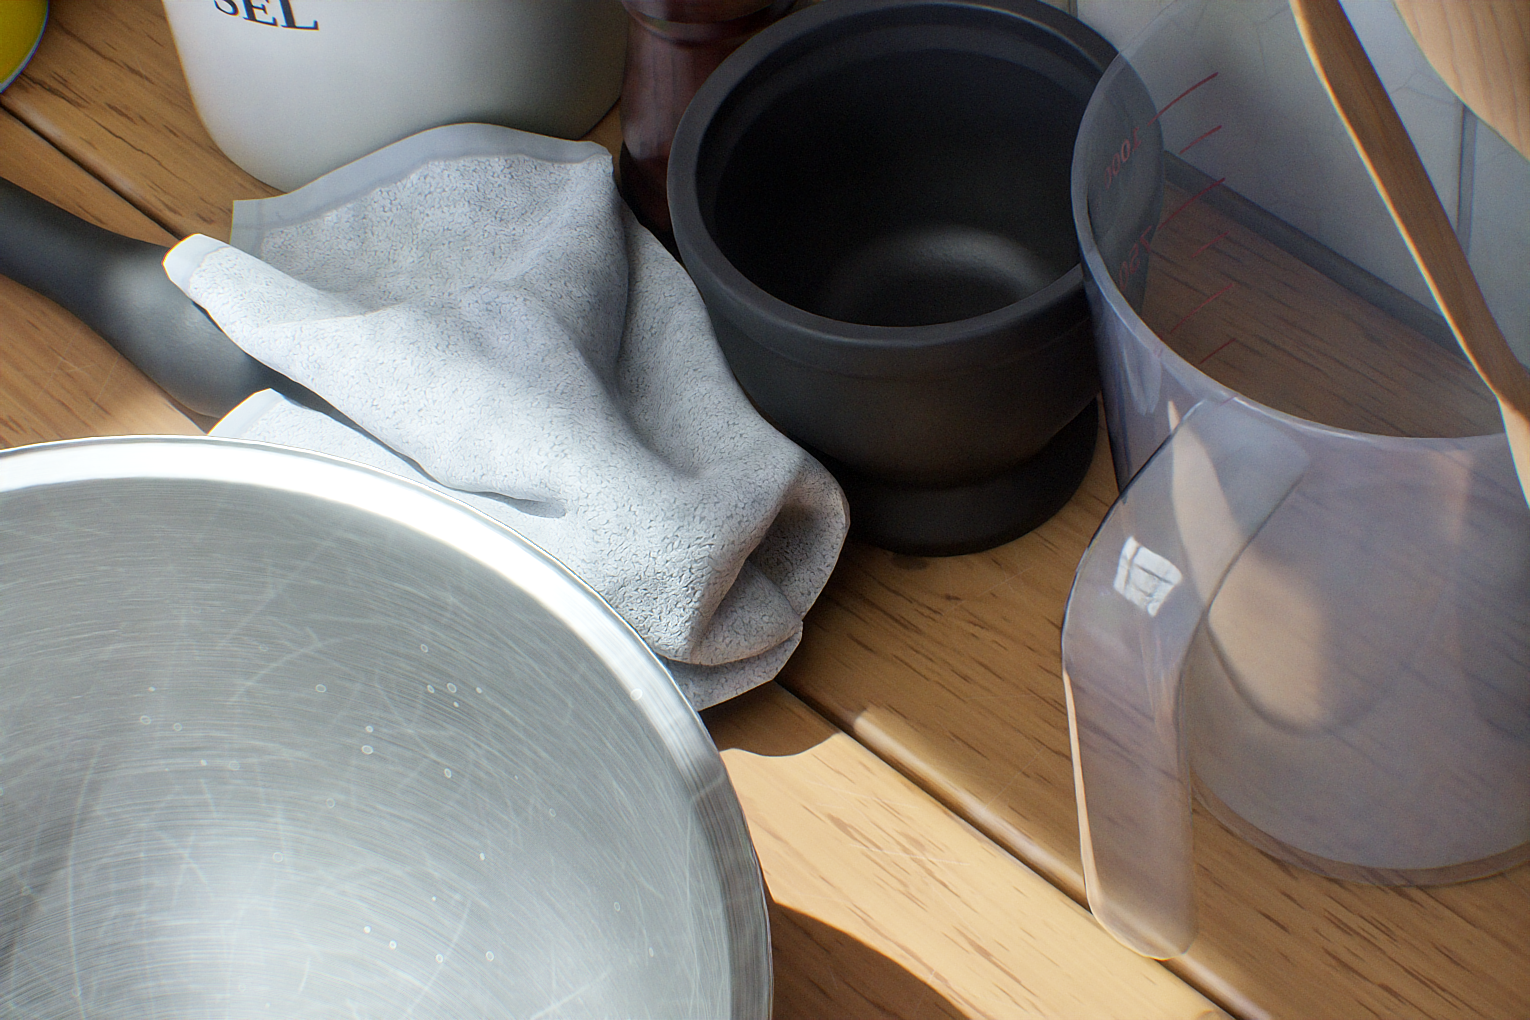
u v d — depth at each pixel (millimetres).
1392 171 467
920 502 751
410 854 679
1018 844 715
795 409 716
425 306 750
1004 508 753
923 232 774
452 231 803
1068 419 725
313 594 658
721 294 698
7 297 833
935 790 726
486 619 637
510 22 804
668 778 603
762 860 717
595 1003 652
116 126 864
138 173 853
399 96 808
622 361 779
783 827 722
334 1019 689
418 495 636
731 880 582
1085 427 765
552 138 821
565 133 838
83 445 650
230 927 693
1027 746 728
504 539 628
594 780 636
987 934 702
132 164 855
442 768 668
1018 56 742
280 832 688
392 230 815
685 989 621
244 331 759
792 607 731
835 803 724
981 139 761
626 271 784
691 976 616
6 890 689
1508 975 684
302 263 823
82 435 804
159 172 853
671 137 790
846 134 759
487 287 752
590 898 651
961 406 702
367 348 744
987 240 772
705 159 727
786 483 715
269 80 810
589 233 779
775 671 730
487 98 815
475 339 745
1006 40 742
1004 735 730
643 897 634
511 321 745
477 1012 674
